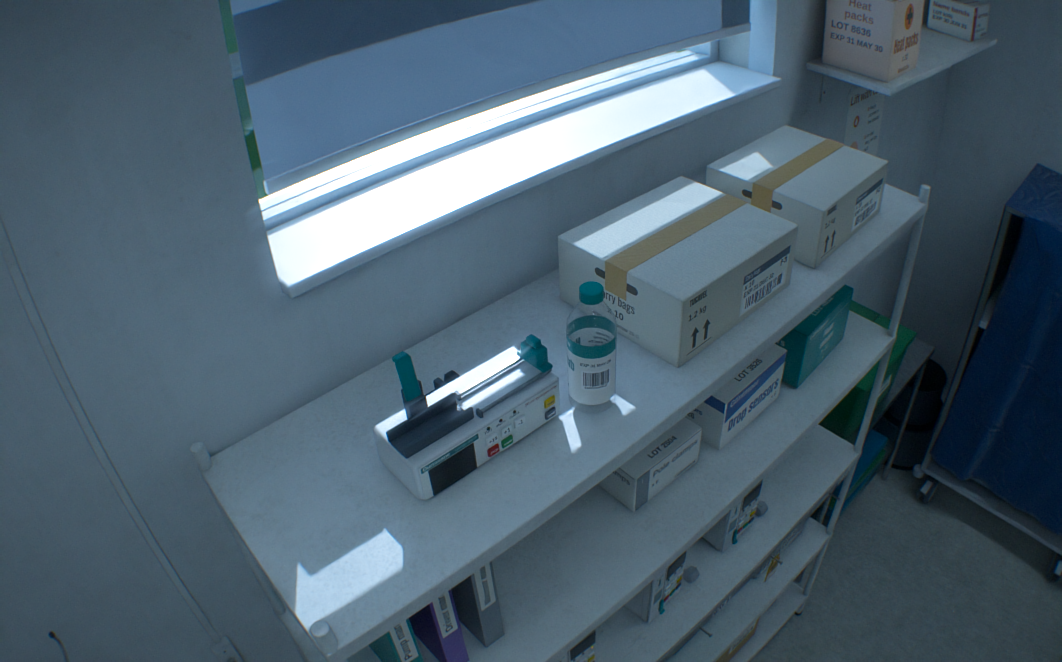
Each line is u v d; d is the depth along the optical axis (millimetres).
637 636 1691
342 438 1094
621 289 1211
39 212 759
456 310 1341
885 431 3204
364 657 1208
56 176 758
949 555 2782
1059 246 2073
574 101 1558
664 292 1136
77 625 1007
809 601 2705
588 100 1585
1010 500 2609
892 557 2822
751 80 1698
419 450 962
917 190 2888
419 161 1355
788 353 1693
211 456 1095
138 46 766
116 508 997
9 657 918
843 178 1438
